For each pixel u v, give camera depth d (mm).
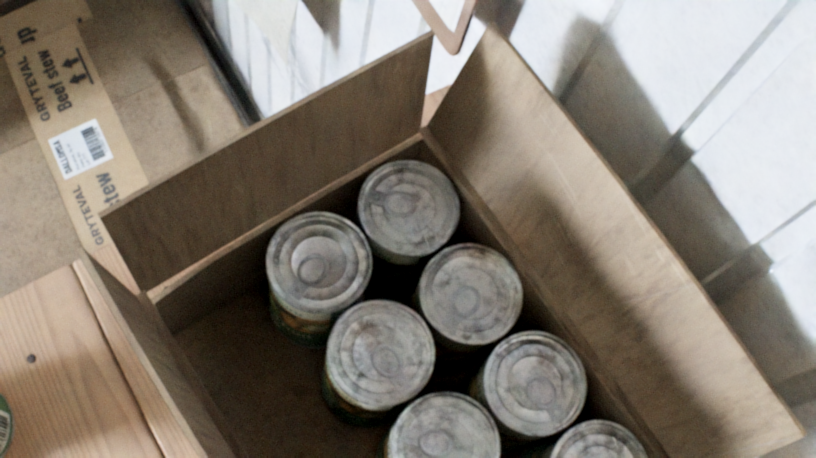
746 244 512
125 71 1574
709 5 446
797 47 403
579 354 592
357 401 574
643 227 498
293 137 527
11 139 1507
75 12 1623
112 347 680
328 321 613
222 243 583
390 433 584
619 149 598
